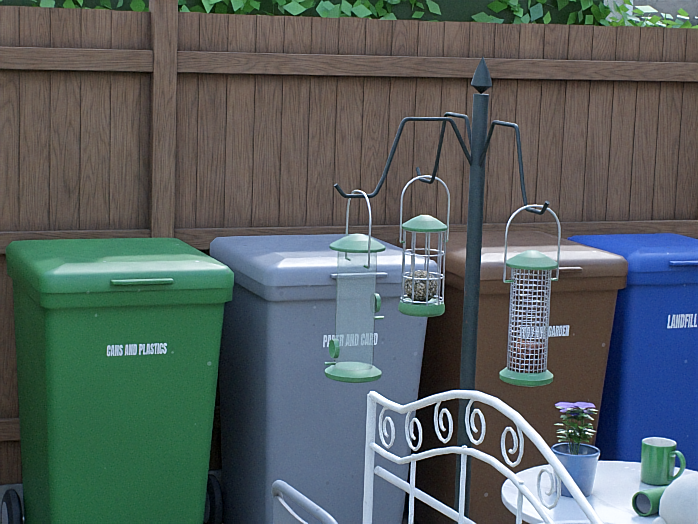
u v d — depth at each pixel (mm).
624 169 6149
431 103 5824
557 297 5237
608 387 5701
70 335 4689
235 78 5548
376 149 5776
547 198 6051
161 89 5415
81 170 5408
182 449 4901
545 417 5332
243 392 5209
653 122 6163
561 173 6053
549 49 5956
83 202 5428
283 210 5685
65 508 4813
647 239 5784
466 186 5923
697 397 5719
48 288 4615
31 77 5303
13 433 5429
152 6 5389
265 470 5048
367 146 5760
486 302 5149
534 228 6008
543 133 6001
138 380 4797
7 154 5315
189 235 5539
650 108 6148
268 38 5568
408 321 5067
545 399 5315
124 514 4885
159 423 4854
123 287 4686
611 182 6136
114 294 4686
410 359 5102
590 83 6037
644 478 3776
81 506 4830
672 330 5620
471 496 5306
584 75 5982
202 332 4832
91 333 4710
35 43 5291
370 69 5679
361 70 5667
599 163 6107
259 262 4950
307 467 5065
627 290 5544
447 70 5783
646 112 6144
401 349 5082
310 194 5711
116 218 5477
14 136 5315
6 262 5370
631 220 6193
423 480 5606
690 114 6213
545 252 5256
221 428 5484
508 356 2441
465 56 5843
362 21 5682
